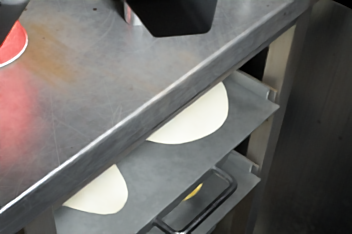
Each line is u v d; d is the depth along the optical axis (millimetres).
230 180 707
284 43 711
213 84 600
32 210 428
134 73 501
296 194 1000
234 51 545
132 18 540
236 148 1041
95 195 652
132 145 538
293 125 911
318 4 756
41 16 551
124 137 474
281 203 1042
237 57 557
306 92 854
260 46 639
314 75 826
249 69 908
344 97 812
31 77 494
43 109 469
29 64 505
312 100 855
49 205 442
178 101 512
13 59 505
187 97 522
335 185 922
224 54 532
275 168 999
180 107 569
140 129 487
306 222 1024
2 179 420
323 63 804
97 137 450
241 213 980
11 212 410
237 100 769
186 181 675
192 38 536
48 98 477
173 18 193
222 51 528
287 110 901
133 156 698
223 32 543
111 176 671
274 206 1061
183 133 720
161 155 701
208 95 767
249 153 876
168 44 529
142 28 544
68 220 634
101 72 501
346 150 865
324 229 1001
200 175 682
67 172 437
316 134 888
